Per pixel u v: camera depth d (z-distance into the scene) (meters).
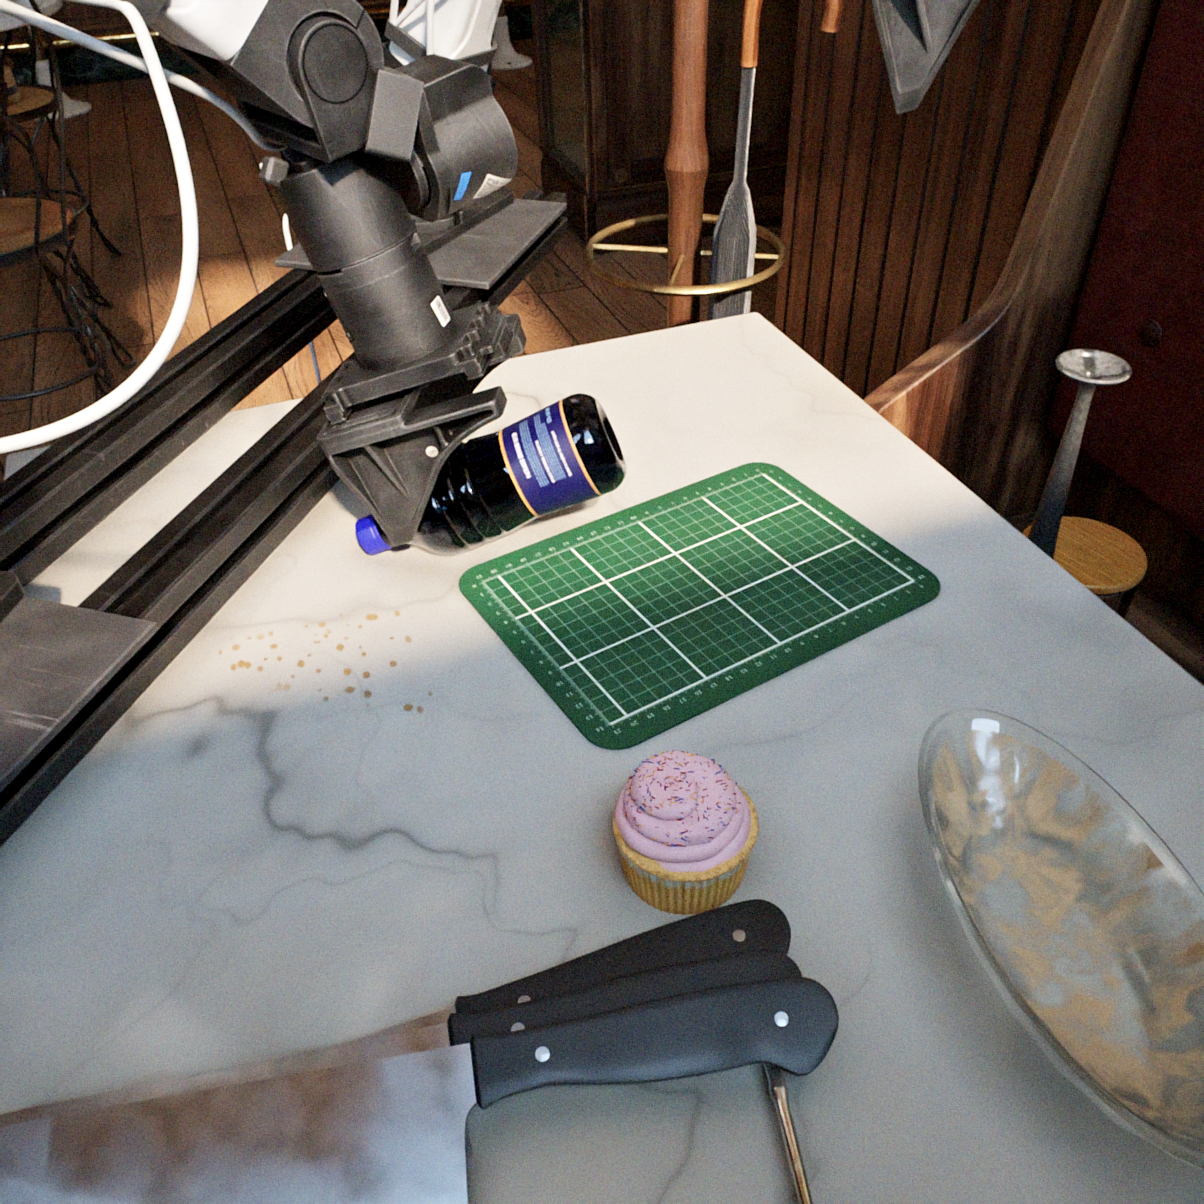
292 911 0.458
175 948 0.445
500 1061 0.381
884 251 1.514
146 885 0.469
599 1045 0.384
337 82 0.470
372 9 4.645
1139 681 0.560
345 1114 0.373
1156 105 0.881
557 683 0.562
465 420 0.568
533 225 0.962
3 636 0.530
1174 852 0.475
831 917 0.451
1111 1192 0.365
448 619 0.607
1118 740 0.527
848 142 1.530
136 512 0.696
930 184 1.380
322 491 0.701
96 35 4.330
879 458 0.734
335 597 0.624
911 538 0.661
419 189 0.547
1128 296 0.959
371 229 0.525
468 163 0.548
